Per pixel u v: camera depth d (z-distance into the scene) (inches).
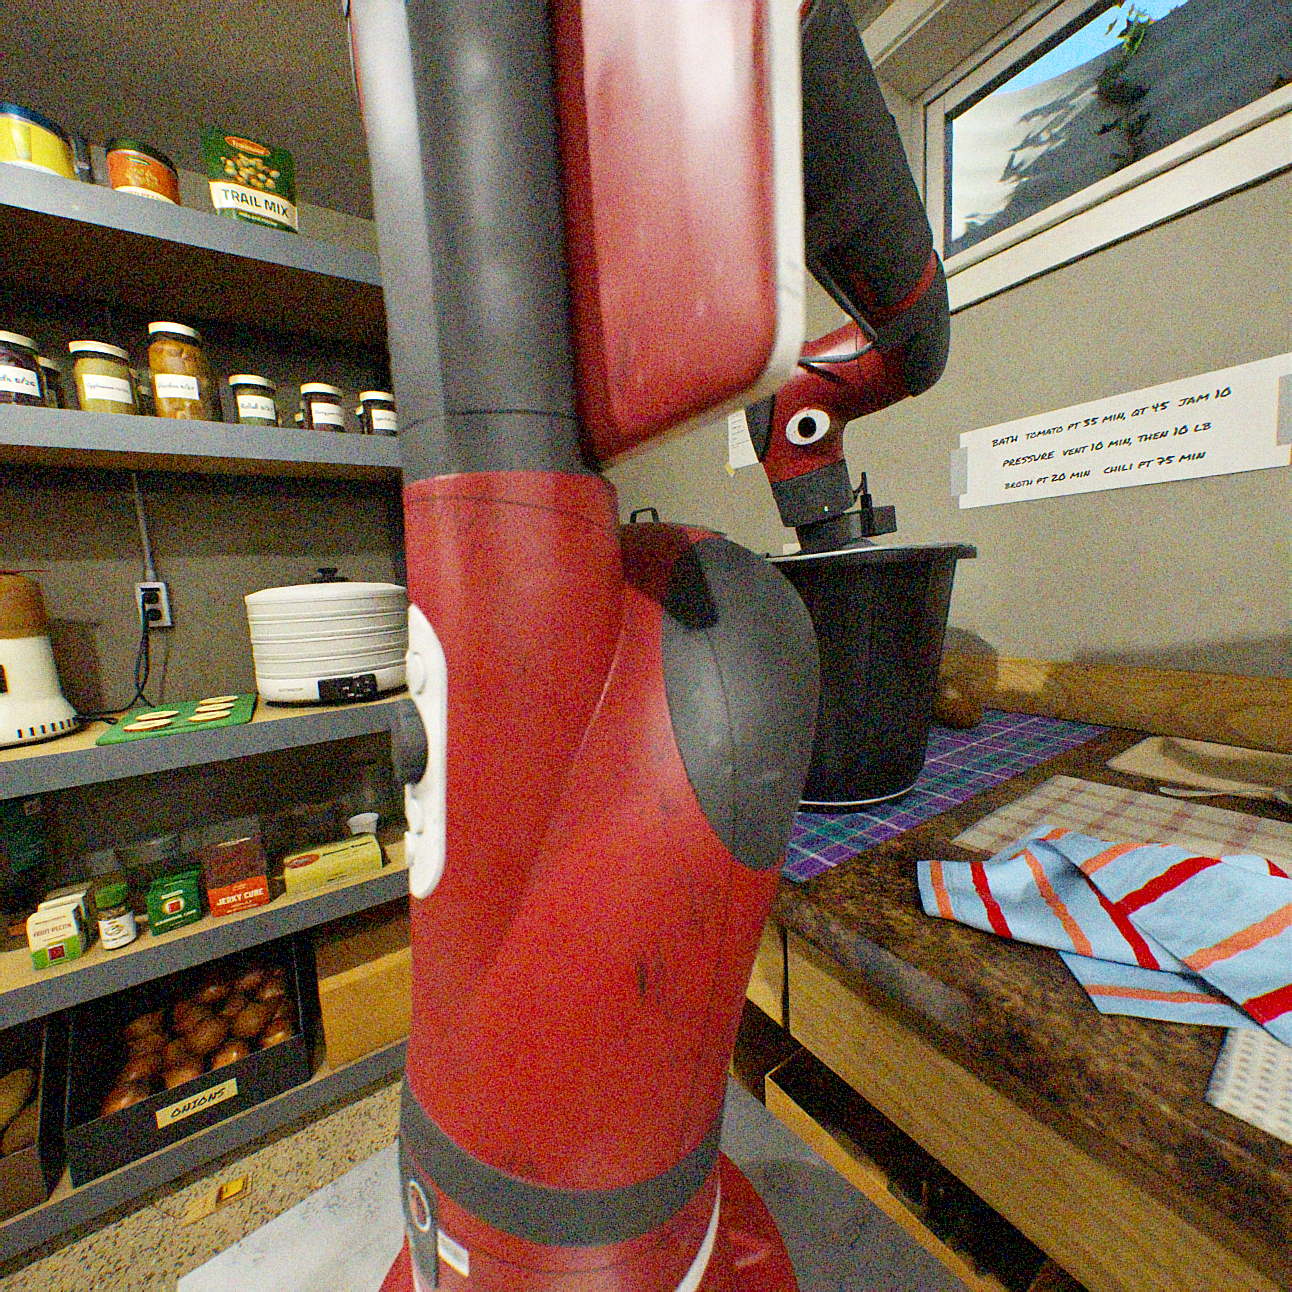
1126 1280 11.65
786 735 7.88
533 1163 7.09
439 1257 7.76
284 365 57.01
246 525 56.18
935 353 18.71
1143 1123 10.42
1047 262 32.90
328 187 55.06
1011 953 14.20
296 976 48.06
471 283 6.87
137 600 50.71
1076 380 32.78
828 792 22.24
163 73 42.38
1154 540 30.68
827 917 16.39
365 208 58.34
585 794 7.46
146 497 51.88
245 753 42.16
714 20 4.67
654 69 5.34
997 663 36.93
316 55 41.62
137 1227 39.87
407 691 52.28
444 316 6.94
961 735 32.03
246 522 56.17
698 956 7.18
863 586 20.03
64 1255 38.41
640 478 72.12
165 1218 40.34
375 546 62.70
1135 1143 10.56
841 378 20.38
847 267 16.04
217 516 54.88
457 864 7.47
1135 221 29.51
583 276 7.06
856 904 16.63
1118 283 30.74
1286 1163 9.06
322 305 51.01
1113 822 20.57
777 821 7.75
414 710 7.87
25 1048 48.80
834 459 22.97
